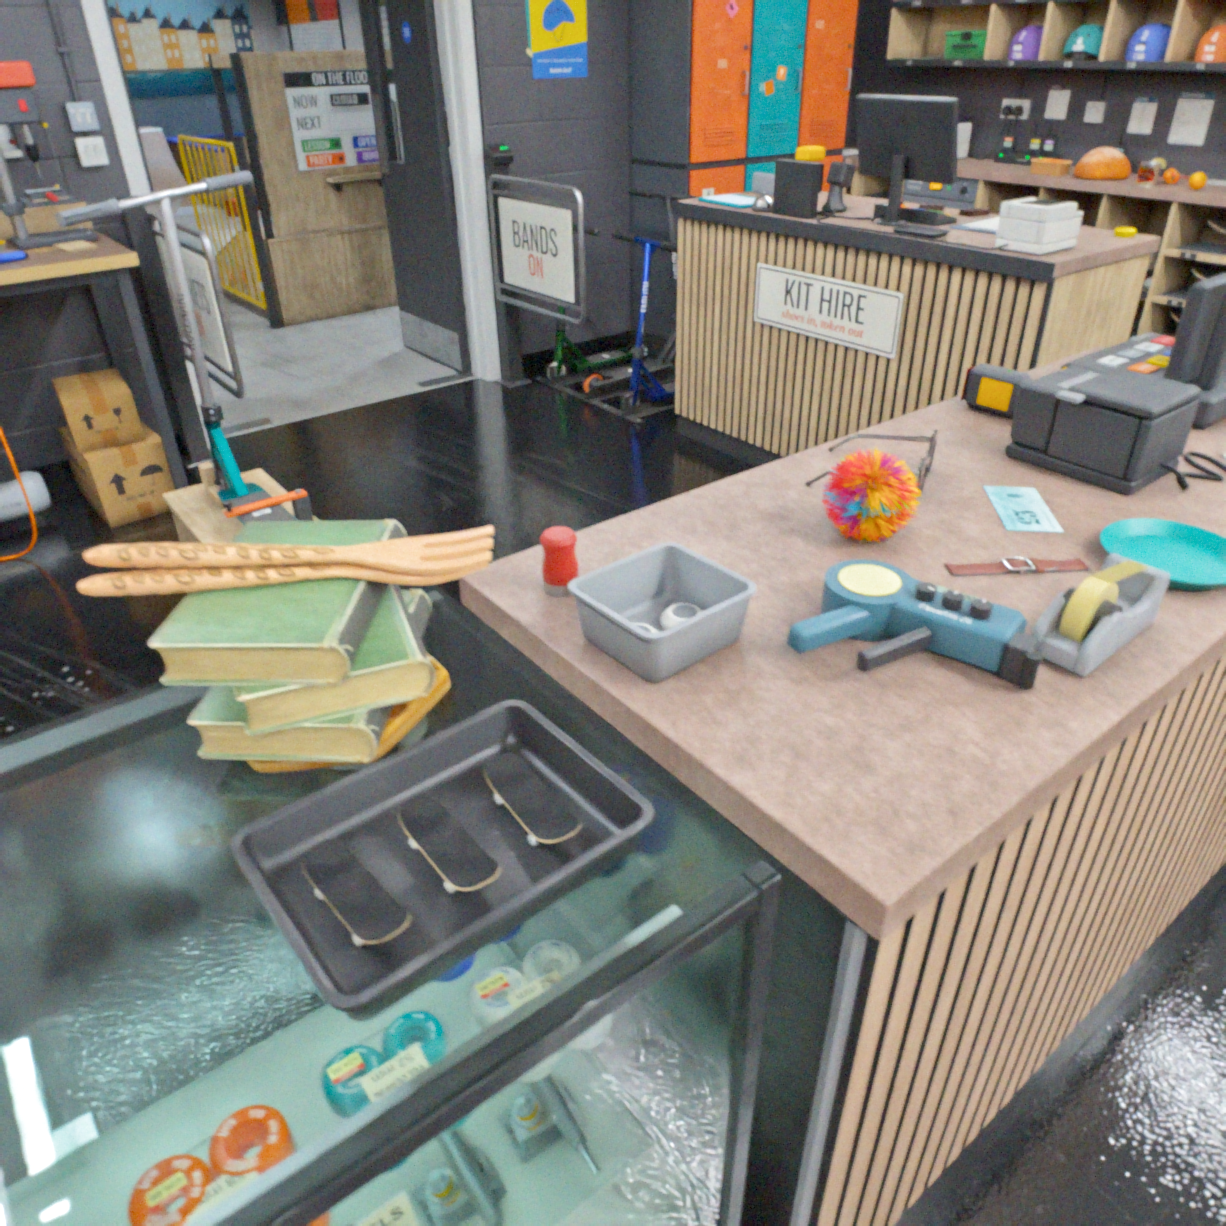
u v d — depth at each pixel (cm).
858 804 68.3
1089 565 98.8
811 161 321.2
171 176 1026.8
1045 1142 135.0
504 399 427.6
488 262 424.4
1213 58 361.2
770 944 63.1
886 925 61.6
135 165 322.7
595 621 83.9
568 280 377.0
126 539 310.3
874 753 73.2
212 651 61.6
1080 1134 135.9
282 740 65.6
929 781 70.3
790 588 95.6
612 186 450.4
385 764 63.3
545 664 89.3
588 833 61.6
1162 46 376.0
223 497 248.7
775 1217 90.3
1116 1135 135.6
